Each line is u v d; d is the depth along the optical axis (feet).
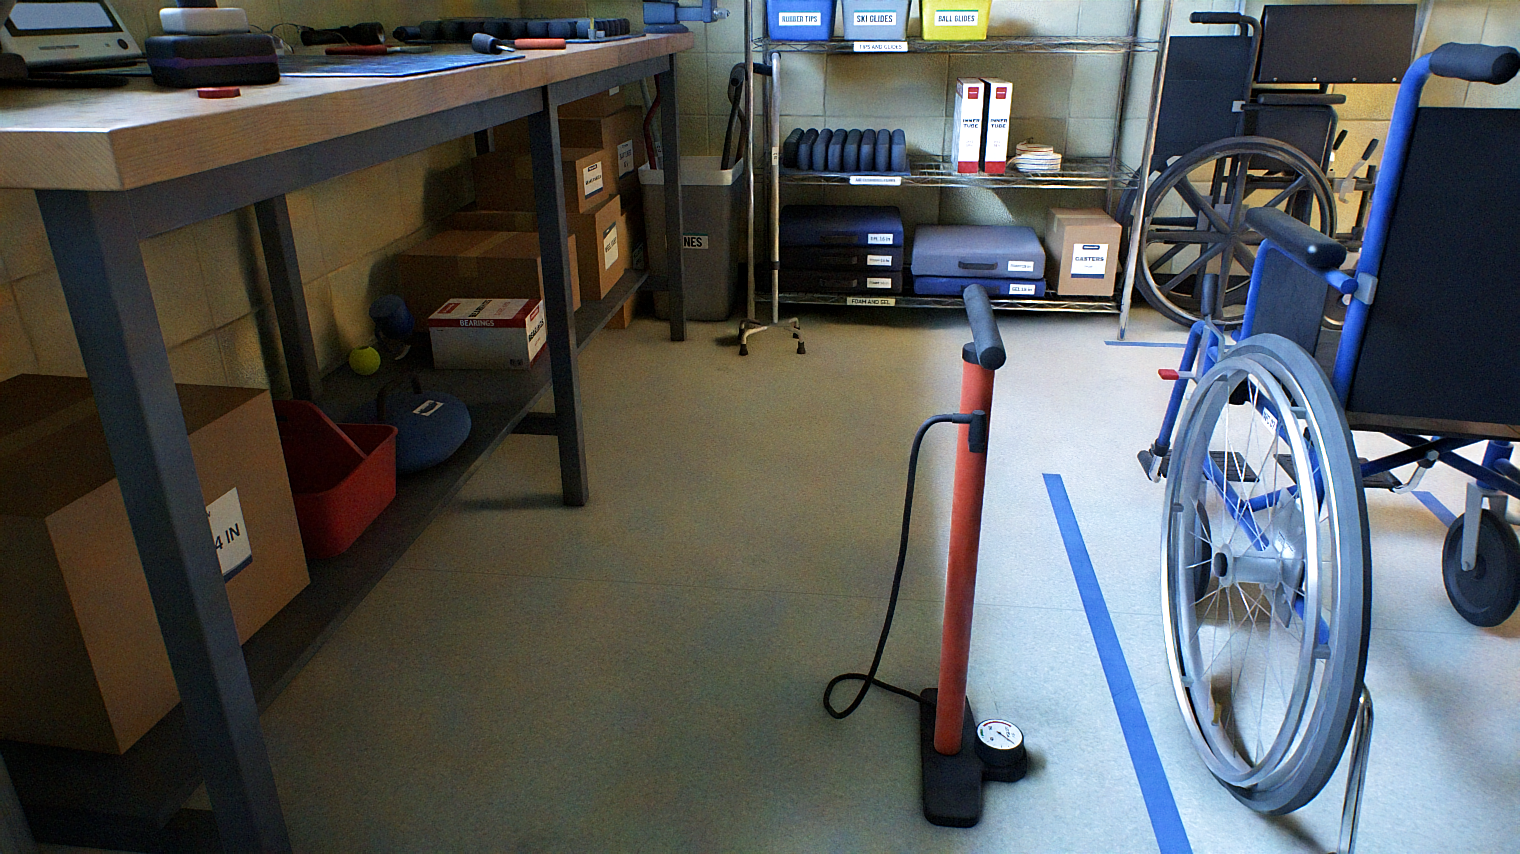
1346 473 3.387
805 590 5.928
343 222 7.641
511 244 8.300
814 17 9.453
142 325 2.704
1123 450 7.732
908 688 5.082
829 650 5.381
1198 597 5.458
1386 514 6.757
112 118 2.575
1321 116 9.638
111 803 3.412
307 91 3.314
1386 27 9.424
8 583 3.394
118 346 2.652
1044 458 7.606
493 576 6.091
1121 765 4.564
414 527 5.189
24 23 4.232
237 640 3.170
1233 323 10.286
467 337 7.317
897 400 8.718
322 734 4.787
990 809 4.321
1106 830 4.209
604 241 9.146
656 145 11.040
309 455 5.079
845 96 11.038
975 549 4.122
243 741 3.222
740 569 6.150
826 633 5.526
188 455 2.907
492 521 6.734
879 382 9.129
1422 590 5.892
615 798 4.393
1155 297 10.367
